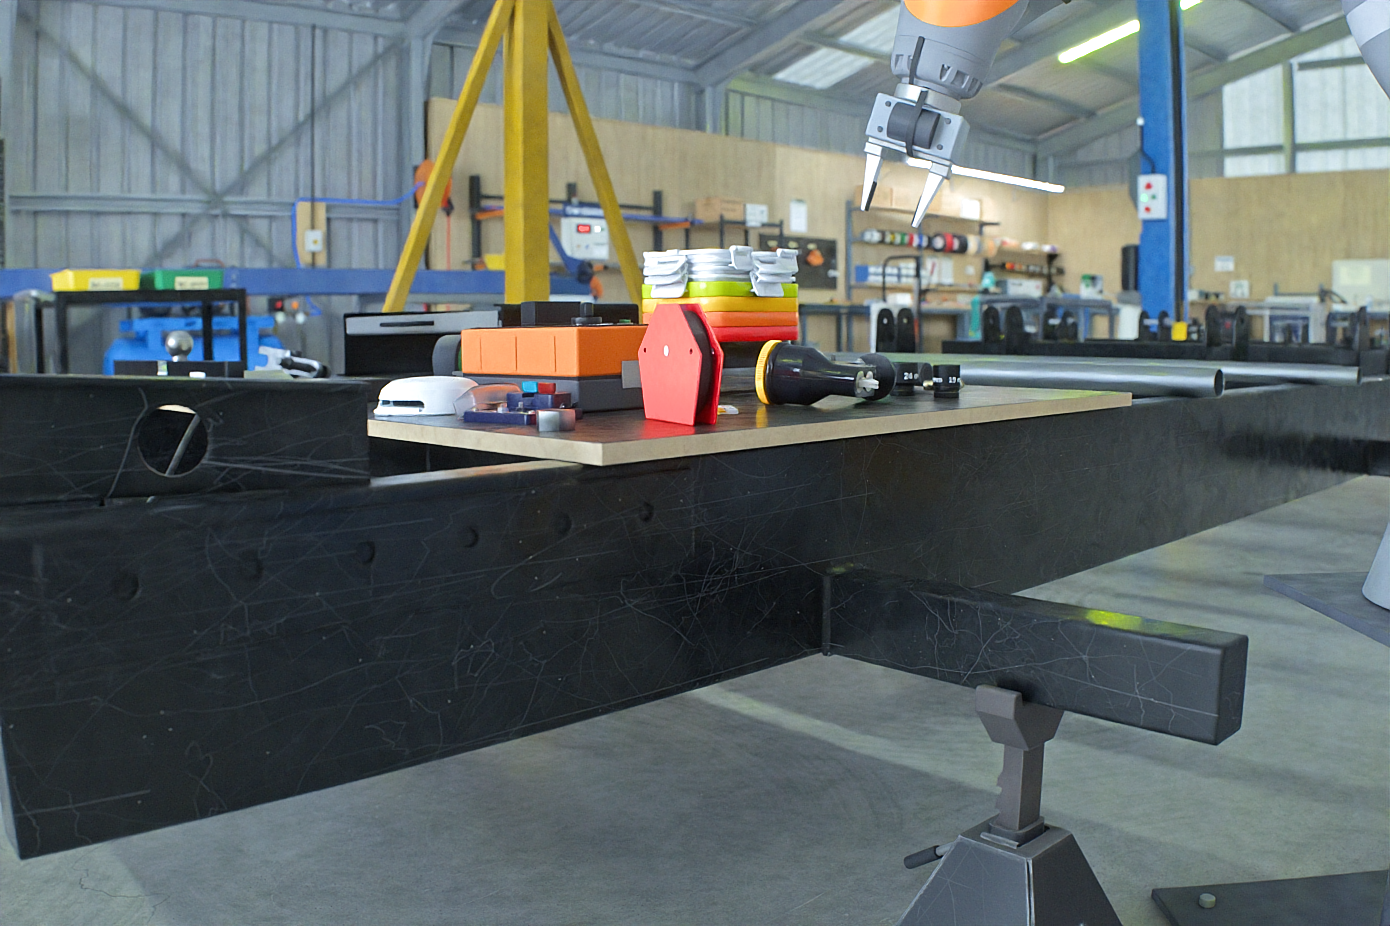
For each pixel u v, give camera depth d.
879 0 9.677
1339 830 1.402
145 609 0.658
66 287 3.796
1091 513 1.386
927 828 1.506
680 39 9.873
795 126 11.287
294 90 7.923
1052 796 1.592
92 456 0.707
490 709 0.832
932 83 1.133
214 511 0.687
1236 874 1.309
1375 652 2.212
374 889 1.338
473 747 0.824
